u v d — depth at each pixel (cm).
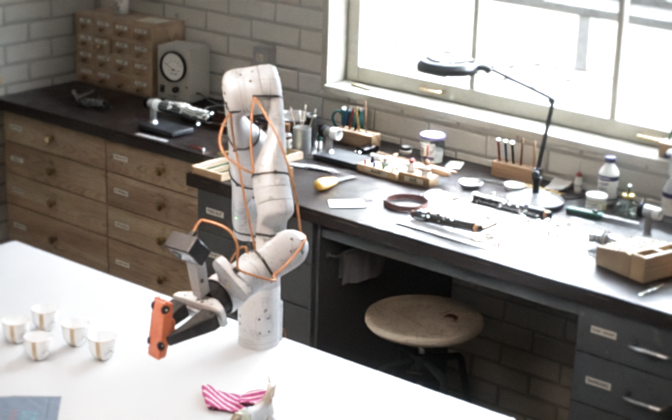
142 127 461.3
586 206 395.8
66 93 509.3
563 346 434.7
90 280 341.7
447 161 438.4
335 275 405.2
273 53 481.8
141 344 305.9
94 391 282.3
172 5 510.6
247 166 277.3
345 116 455.4
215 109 492.4
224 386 287.1
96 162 476.0
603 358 341.2
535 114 432.7
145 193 463.3
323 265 399.6
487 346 454.3
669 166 382.6
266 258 254.9
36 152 496.6
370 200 396.7
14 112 494.5
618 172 399.6
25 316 305.1
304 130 436.1
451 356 409.9
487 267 353.2
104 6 534.5
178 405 277.8
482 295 450.6
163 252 464.5
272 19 480.5
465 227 367.5
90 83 524.2
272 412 263.9
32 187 503.0
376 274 413.1
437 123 445.9
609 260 348.0
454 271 368.2
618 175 399.3
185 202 451.6
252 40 489.0
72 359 296.8
